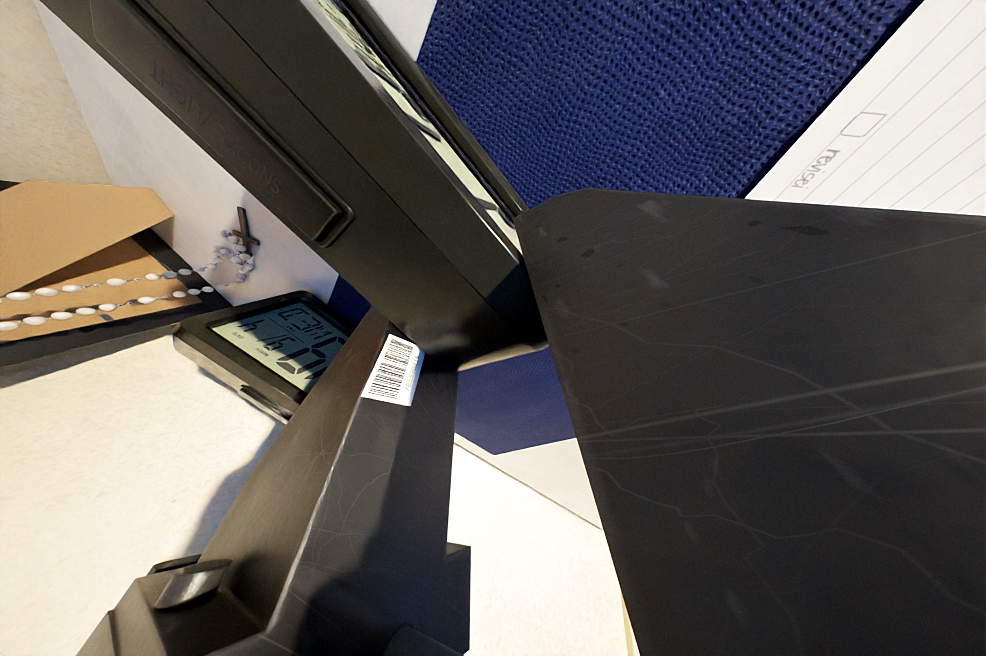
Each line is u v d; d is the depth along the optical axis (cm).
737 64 5.8
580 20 6.2
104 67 11.5
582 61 6.6
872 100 5.5
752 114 6.2
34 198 12.6
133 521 12.4
